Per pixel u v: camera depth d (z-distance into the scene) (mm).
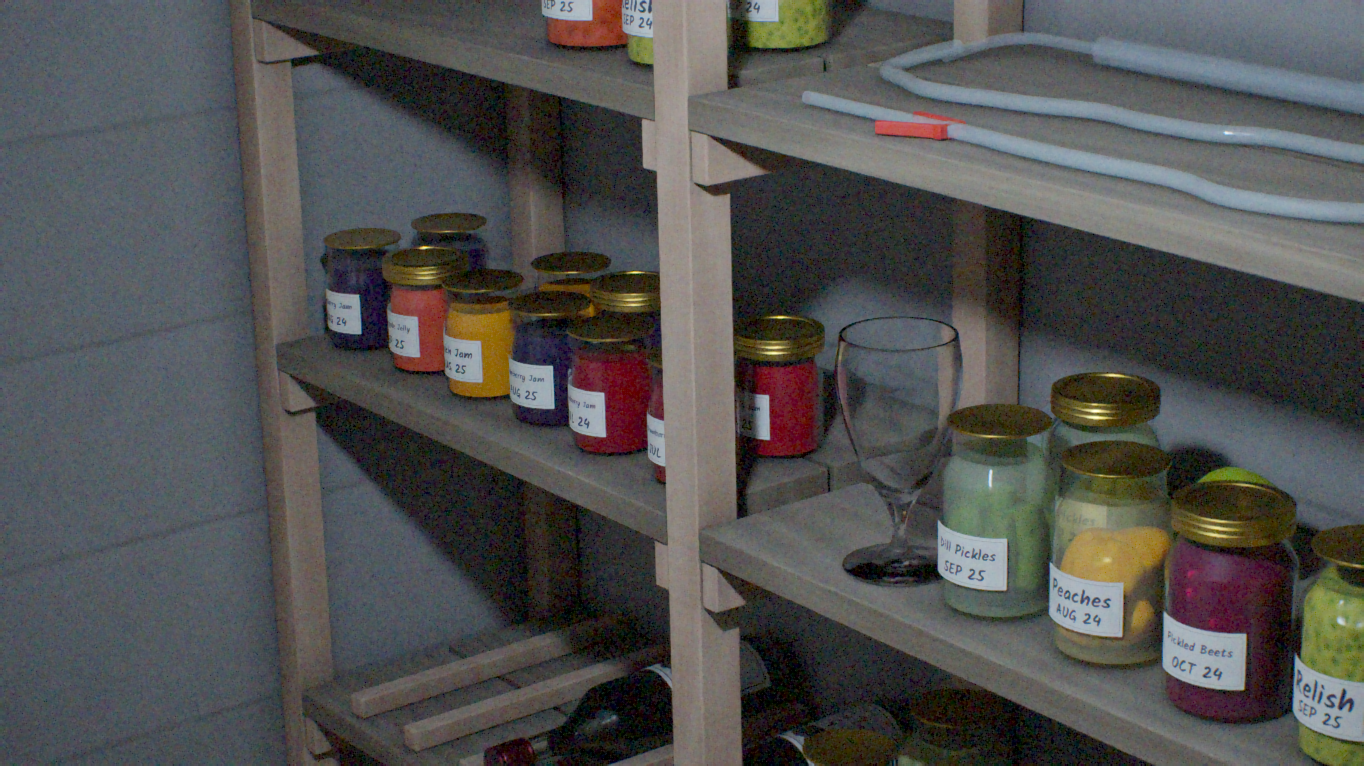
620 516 2065
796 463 2119
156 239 2415
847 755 2002
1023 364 2154
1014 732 2255
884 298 2274
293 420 2495
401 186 2559
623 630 2665
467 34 2137
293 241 2452
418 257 2360
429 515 2665
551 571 2719
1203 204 1562
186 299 2447
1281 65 1881
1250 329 1954
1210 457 2011
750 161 1913
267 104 2404
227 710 2574
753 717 2435
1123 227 1577
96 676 2479
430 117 2561
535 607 2749
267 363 2483
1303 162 1655
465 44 2104
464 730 2456
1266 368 1949
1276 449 1957
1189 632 1635
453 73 2565
